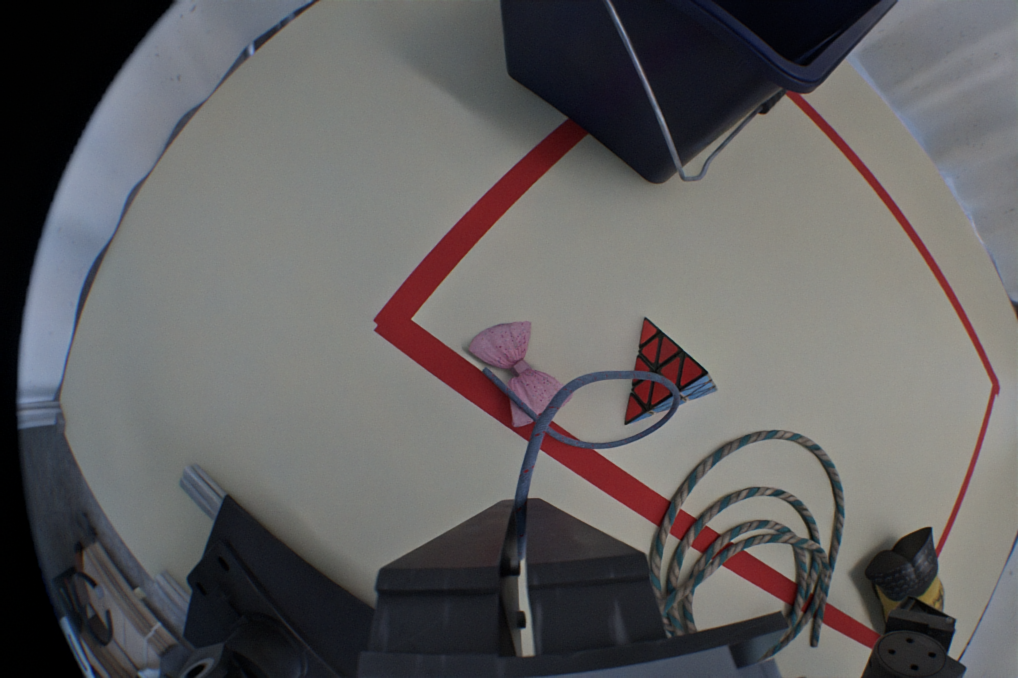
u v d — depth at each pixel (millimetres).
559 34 215
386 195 279
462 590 70
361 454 281
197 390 236
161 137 179
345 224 271
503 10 212
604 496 334
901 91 414
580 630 67
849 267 405
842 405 403
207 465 240
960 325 479
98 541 647
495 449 309
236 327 247
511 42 247
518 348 297
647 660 60
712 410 358
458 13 280
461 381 301
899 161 442
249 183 240
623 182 332
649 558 346
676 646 63
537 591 73
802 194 386
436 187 290
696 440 355
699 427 355
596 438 331
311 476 270
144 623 635
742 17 342
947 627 242
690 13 141
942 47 291
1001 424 532
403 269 286
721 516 364
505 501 156
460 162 294
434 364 295
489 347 293
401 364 289
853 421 408
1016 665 419
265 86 230
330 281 270
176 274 222
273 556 237
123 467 203
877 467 423
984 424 508
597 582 76
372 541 284
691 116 227
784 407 380
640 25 175
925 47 316
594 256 327
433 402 296
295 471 266
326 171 262
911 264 440
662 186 341
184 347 230
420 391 293
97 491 183
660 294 343
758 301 370
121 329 199
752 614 379
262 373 256
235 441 249
